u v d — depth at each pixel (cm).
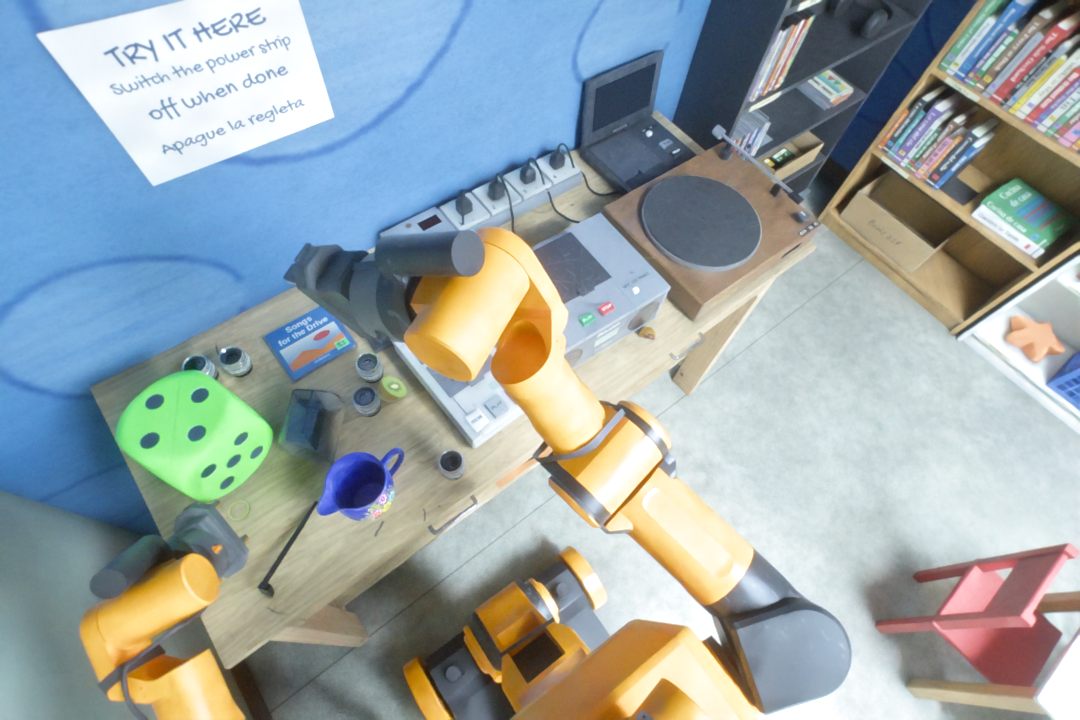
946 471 207.8
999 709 172.1
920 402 220.8
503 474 118.2
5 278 80.2
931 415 218.5
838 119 211.4
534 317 50.5
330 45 84.5
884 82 232.9
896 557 190.7
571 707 55.0
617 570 179.8
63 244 81.5
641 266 113.0
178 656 129.0
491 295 43.0
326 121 93.5
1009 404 224.5
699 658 57.0
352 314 54.7
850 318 236.9
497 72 109.2
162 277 95.5
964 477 207.4
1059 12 169.6
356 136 99.5
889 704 169.4
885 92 234.6
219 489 91.5
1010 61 178.0
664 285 111.3
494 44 103.7
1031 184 211.4
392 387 104.2
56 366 95.5
